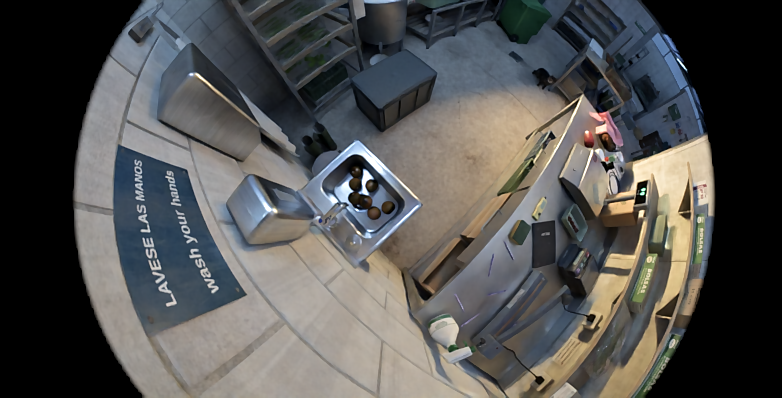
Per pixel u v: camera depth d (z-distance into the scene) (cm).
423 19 179.4
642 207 37.3
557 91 187.8
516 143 174.9
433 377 39.6
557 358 49.3
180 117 21.7
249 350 13.9
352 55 188.0
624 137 185.0
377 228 89.4
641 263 30.8
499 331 62.5
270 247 35.3
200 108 25.2
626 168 78.6
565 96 187.4
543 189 77.0
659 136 117.7
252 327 16.9
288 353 18.1
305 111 160.5
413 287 102.2
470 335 68.5
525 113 180.2
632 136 187.5
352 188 86.9
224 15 56.8
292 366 16.6
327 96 167.1
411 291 96.3
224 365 9.4
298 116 177.0
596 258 71.9
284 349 18.2
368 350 32.8
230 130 37.2
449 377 44.1
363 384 22.3
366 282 69.1
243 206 28.3
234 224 29.7
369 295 60.7
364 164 89.1
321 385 16.8
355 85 135.3
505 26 185.2
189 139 27.6
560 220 75.1
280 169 86.1
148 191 11.5
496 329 63.0
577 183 68.9
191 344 7.6
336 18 103.1
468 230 131.2
